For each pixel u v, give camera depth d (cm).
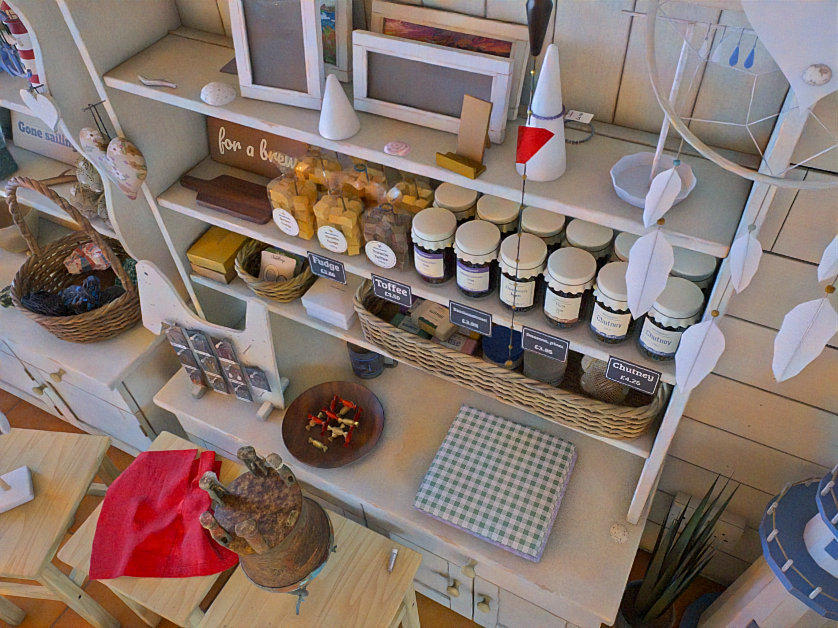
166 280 131.0
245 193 130.4
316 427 147.8
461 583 148.5
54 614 177.2
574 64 94.2
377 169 126.8
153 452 155.3
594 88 95.2
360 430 146.8
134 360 160.4
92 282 162.0
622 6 86.0
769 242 100.9
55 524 145.0
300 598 127.6
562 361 107.6
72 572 155.9
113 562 138.5
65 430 215.3
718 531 151.4
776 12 56.0
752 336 114.4
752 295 108.7
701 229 81.4
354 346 156.6
